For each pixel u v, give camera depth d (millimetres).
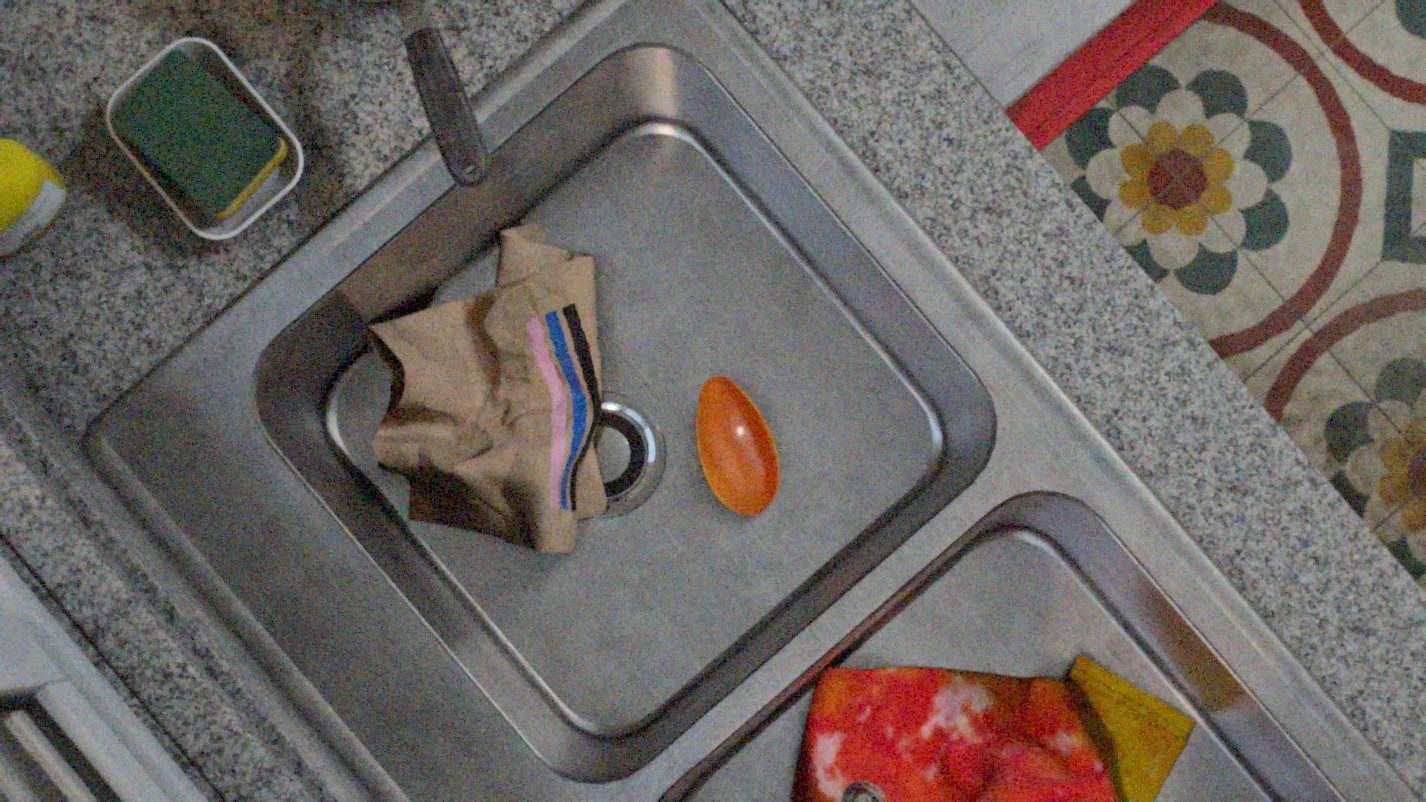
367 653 1572
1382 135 2505
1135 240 2498
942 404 1726
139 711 1320
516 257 1741
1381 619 1576
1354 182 2502
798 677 1573
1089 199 2500
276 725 1473
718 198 1765
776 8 1601
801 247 1750
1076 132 2505
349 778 1542
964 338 1585
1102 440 1580
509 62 1599
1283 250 2497
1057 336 1588
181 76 1549
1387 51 2510
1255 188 2501
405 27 1503
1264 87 2508
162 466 1580
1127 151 2504
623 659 1744
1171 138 2504
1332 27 2512
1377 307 2494
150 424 1582
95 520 1480
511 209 1730
